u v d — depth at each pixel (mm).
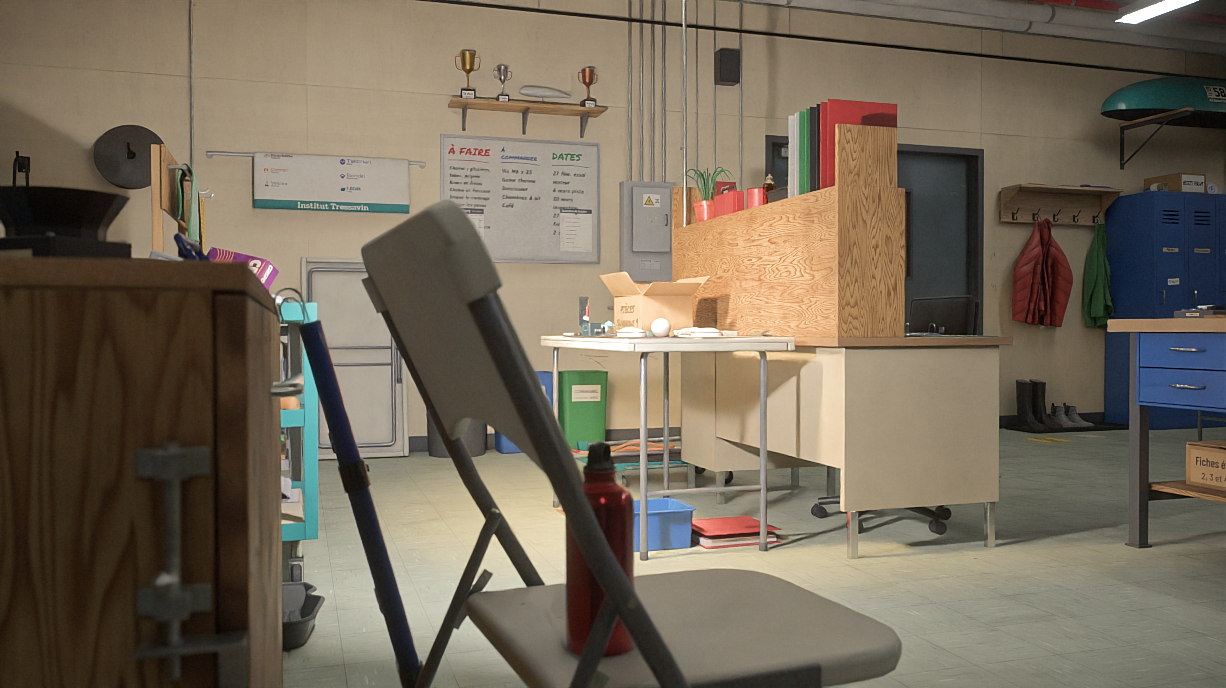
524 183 6322
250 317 625
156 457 561
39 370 558
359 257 6024
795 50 6925
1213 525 3805
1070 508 4170
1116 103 7293
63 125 5516
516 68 6309
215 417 643
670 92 6638
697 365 4428
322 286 5911
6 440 554
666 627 1043
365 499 1245
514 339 793
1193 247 7448
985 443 3415
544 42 6364
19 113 5448
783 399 3656
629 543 960
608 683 879
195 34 5720
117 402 571
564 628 1040
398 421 5919
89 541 567
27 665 558
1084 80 7709
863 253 3234
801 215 3434
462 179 6198
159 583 538
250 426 615
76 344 564
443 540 3562
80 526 566
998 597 2792
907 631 2481
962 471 3387
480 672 2190
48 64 5489
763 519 3378
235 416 591
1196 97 7314
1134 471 3432
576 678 828
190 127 5719
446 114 6176
